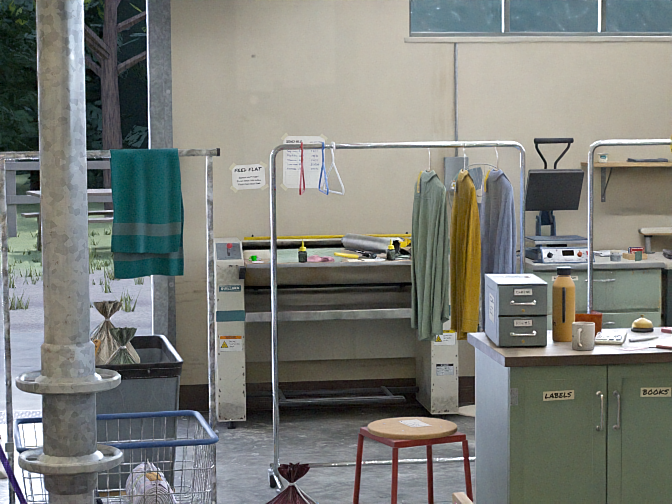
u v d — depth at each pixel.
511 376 5.648
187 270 9.501
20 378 1.820
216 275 8.974
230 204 9.501
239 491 7.631
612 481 5.730
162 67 9.278
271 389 9.623
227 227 9.510
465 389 9.777
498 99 9.654
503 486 5.762
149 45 9.258
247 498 7.495
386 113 9.574
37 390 1.783
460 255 7.437
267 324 9.512
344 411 9.578
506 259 7.382
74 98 1.788
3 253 5.477
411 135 9.605
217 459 8.319
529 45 9.650
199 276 9.514
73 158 1.792
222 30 9.407
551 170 9.401
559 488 5.704
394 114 9.581
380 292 9.446
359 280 9.259
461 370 9.769
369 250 9.160
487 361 5.974
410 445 5.722
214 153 5.601
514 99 9.667
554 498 5.705
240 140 9.476
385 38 9.535
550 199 9.482
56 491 1.819
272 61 9.460
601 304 9.216
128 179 5.544
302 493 5.918
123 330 7.151
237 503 7.403
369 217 9.615
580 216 9.782
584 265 9.159
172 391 7.003
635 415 5.717
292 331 9.535
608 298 9.218
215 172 9.473
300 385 9.643
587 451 5.705
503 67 9.642
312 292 9.411
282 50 9.462
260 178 9.509
